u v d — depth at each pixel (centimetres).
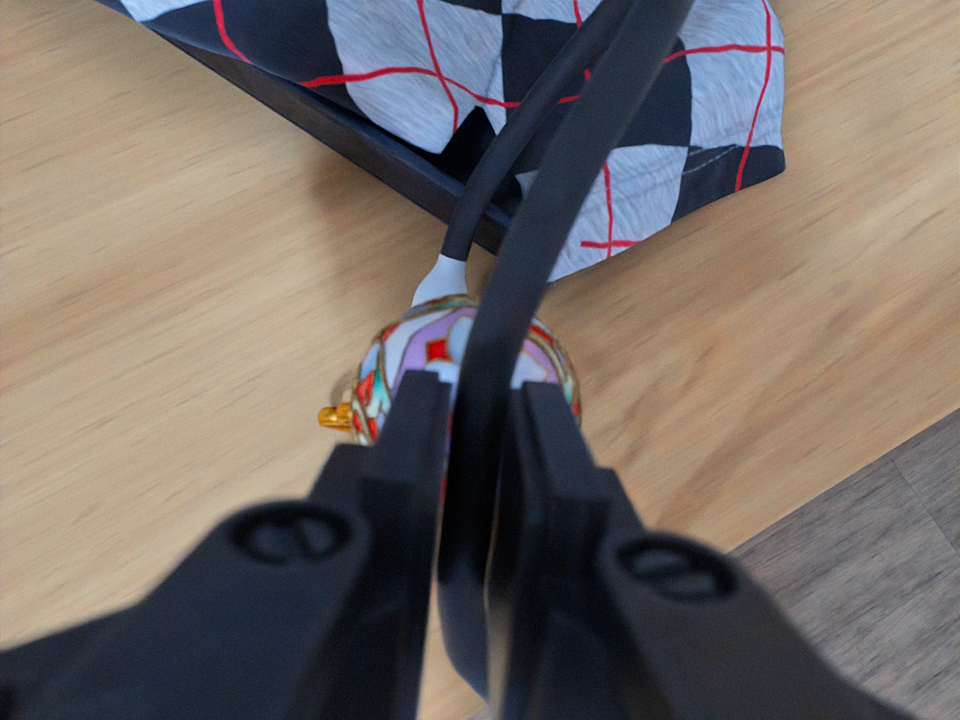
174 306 19.2
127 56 21.2
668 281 20.1
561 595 5.7
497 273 8.4
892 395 19.5
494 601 8.1
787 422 19.1
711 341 19.7
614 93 8.3
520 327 8.4
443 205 18.8
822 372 19.6
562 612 5.4
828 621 101.9
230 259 19.6
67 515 17.7
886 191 21.2
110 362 18.7
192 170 20.3
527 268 8.2
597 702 5.1
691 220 20.6
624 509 7.4
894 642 101.6
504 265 8.3
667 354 19.5
